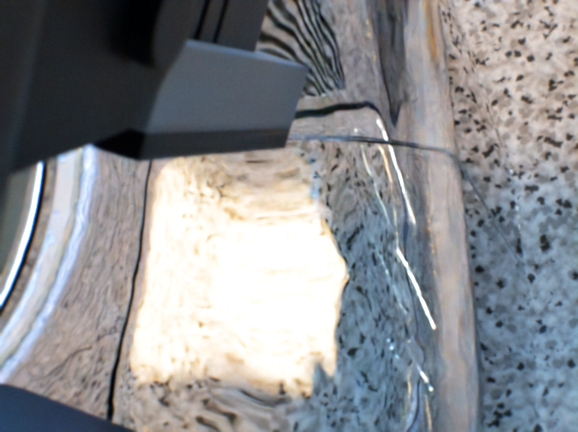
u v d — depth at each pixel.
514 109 0.419
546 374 0.376
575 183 0.400
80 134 0.054
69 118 0.052
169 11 0.056
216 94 0.076
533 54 0.425
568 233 0.393
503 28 0.434
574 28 0.424
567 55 0.421
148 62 0.056
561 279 0.387
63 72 0.050
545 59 0.423
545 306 0.385
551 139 0.409
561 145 0.407
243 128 0.084
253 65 0.082
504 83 0.424
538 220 0.399
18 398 0.105
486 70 0.429
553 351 0.378
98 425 0.105
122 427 0.106
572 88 0.415
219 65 0.074
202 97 0.073
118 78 0.057
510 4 0.437
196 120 0.073
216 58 0.073
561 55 0.421
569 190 0.399
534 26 0.430
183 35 0.059
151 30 0.055
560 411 0.370
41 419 0.102
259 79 0.084
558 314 0.383
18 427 0.099
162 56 0.057
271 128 0.092
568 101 0.413
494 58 0.430
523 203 0.403
